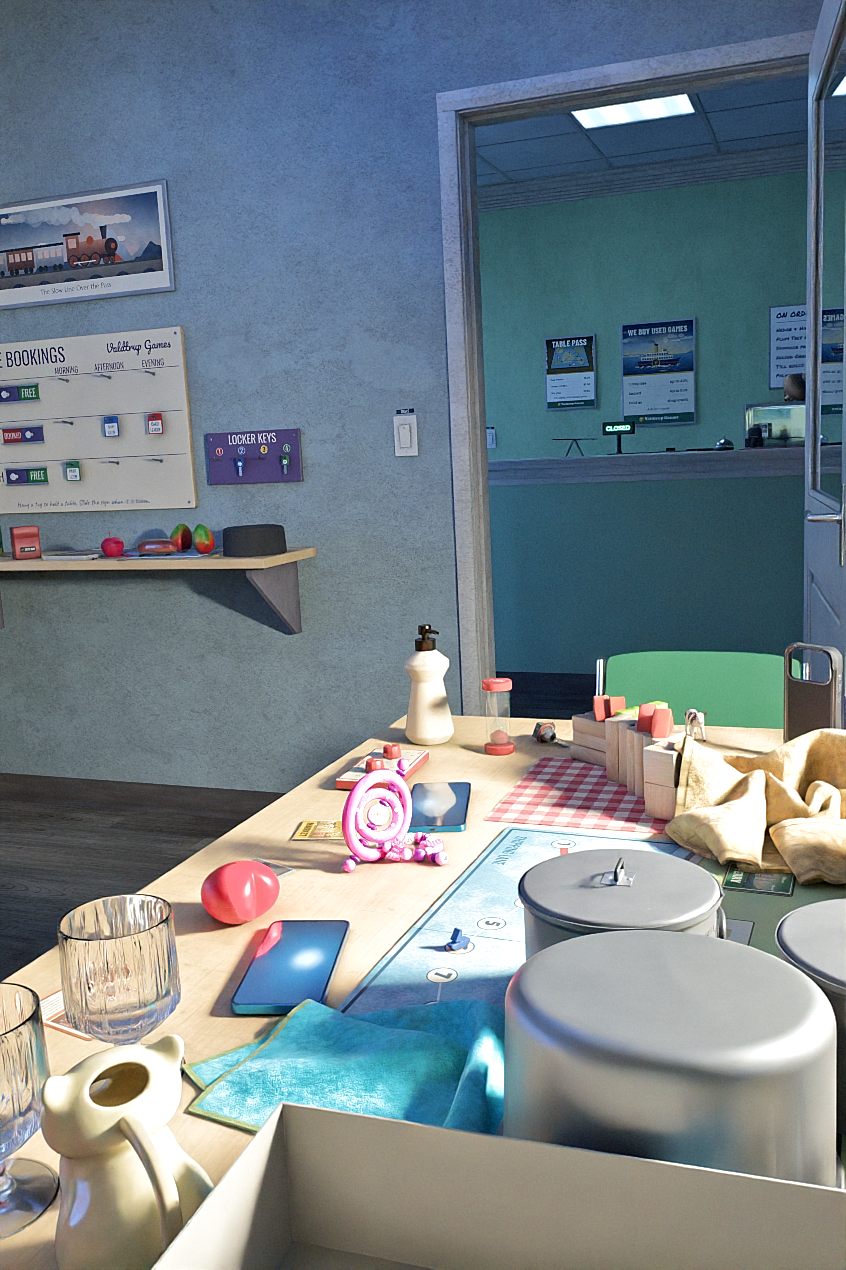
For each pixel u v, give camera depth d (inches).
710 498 187.92
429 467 126.96
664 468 189.01
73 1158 22.80
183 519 139.55
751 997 24.38
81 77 133.87
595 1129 22.39
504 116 119.21
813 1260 20.45
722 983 25.13
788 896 40.70
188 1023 33.83
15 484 146.13
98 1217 21.93
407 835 48.19
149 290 134.97
